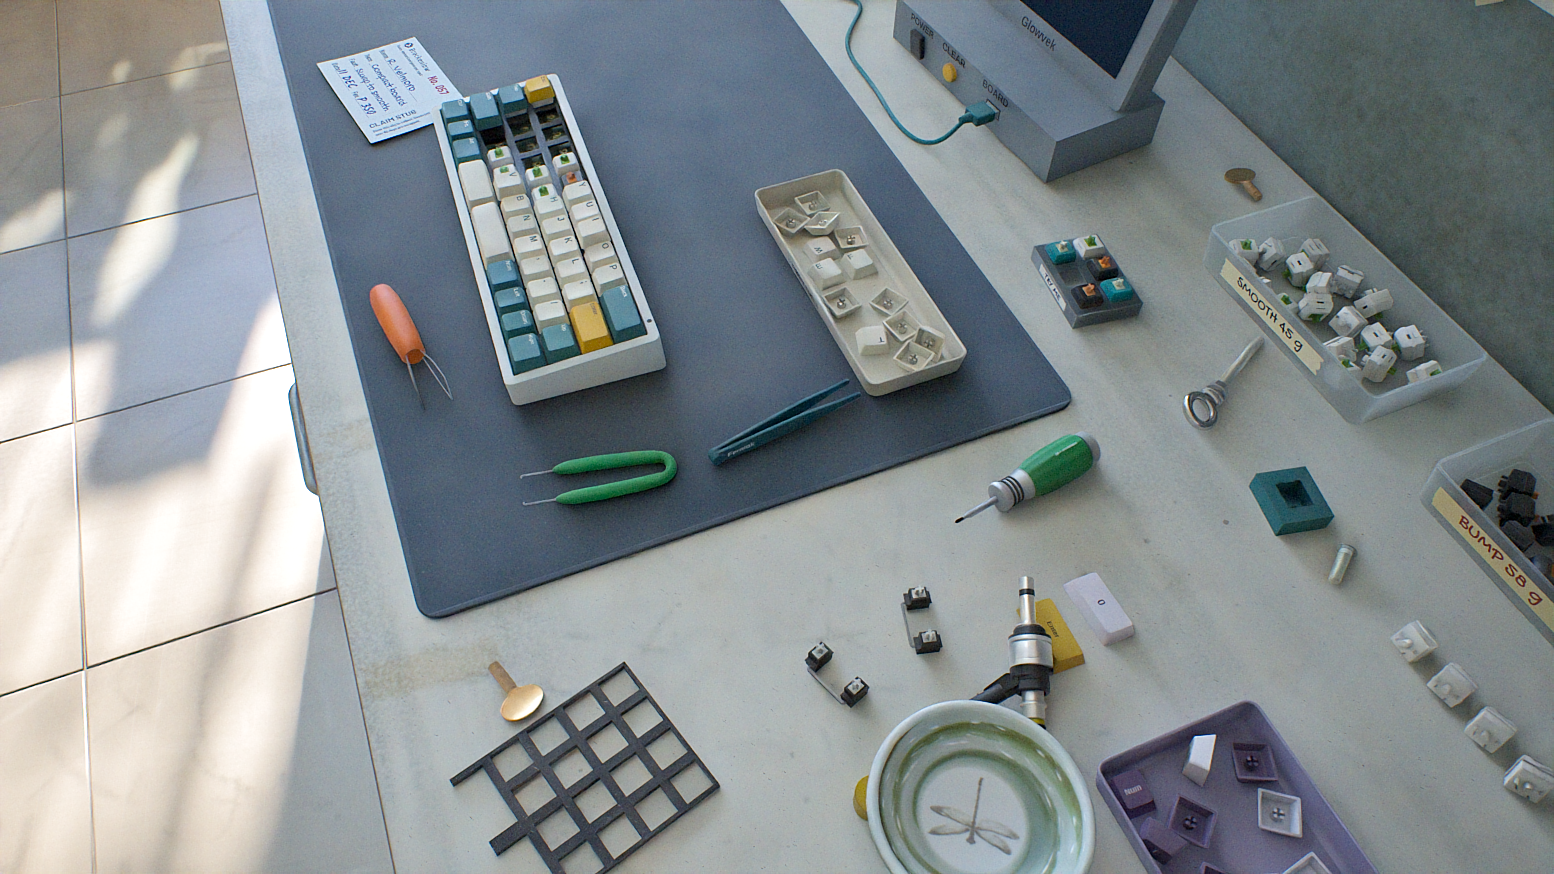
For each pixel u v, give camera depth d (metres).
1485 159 0.629
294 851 1.212
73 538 1.451
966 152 0.767
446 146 0.730
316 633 1.372
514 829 0.481
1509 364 0.654
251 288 1.729
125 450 1.538
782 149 0.763
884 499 0.592
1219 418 0.627
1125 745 0.510
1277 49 0.747
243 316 1.693
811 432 0.615
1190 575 0.565
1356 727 0.517
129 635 1.367
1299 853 0.480
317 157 0.753
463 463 0.600
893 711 0.519
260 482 1.507
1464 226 0.654
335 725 1.300
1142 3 0.702
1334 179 0.734
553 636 0.541
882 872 0.475
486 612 0.549
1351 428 0.624
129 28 2.149
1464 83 0.627
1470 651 0.541
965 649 0.539
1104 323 0.671
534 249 0.658
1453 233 0.663
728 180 0.743
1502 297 0.645
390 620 0.546
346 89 0.796
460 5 0.866
